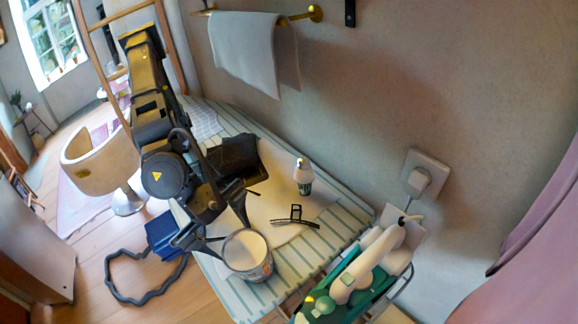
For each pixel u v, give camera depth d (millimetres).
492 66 213
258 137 764
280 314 404
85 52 2865
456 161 327
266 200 584
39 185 1988
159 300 1155
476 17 196
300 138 698
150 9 899
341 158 584
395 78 349
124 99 3283
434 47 268
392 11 286
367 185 553
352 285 312
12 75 1877
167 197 292
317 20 402
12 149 1960
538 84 168
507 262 193
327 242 491
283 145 725
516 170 240
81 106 3436
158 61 465
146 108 341
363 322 1031
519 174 238
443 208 390
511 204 264
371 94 408
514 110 213
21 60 1922
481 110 255
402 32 294
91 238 1463
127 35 366
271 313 1112
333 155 606
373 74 380
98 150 1168
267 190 606
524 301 107
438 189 370
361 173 549
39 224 958
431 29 256
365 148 495
